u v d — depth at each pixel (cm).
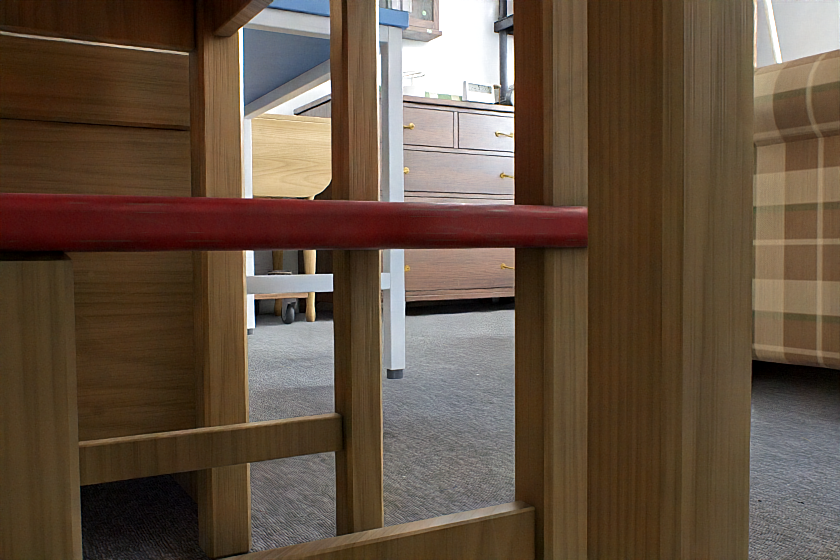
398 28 154.2
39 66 61.8
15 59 60.9
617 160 22.8
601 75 23.3
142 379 67.0
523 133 34.9
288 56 176.4
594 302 23.8
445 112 307.2
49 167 62.8
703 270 21.7
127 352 66.3
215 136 63.6
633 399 22.5
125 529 72.4
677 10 21.0
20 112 61.2
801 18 421.6
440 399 134.9
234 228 26.1
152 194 66.9
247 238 26.4
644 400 22.1
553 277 33.8
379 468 55.1
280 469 92.3
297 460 96.2
